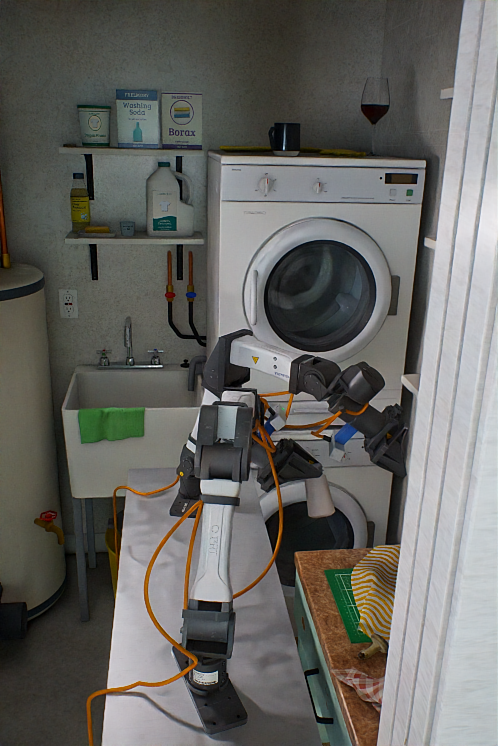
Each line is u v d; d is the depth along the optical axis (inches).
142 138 94.70
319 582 55.72
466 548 24.01
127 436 92.82
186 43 95.00
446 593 25.29
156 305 106.96
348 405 53.78
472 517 23.54
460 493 23.89
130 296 105.97
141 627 50.57
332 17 96.21
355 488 92.02
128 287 105.46
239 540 61.66
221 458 45.59
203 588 44.12
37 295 89.71
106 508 117.83
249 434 45.95
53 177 98.73
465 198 23.01
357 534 92.42
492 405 22.12
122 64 94.89
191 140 95.51
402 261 82.14
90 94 95.66
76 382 104.11
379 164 77.85
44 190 99.17
